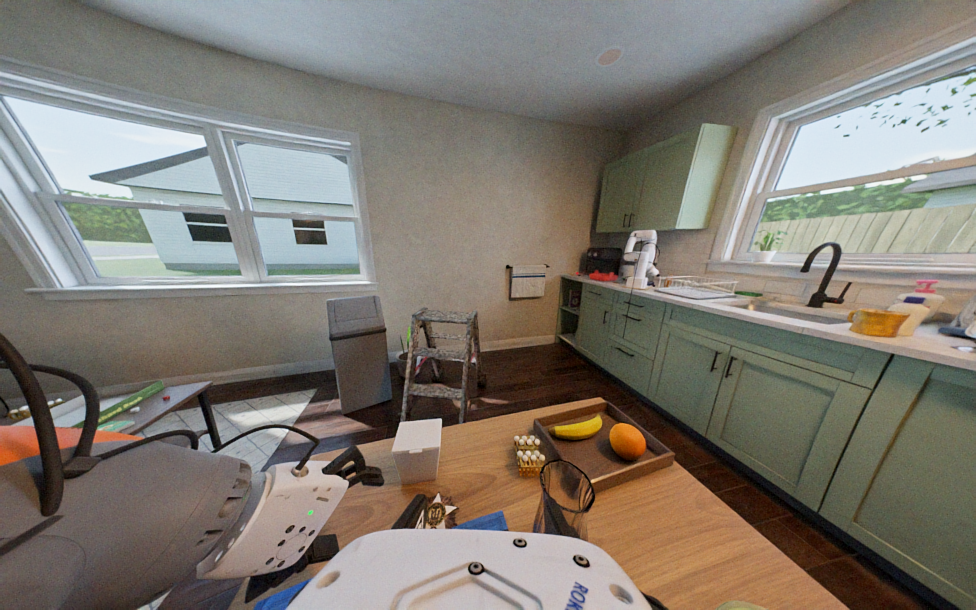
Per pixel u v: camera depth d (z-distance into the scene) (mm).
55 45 1559
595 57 1596
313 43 1551
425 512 144
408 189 2158
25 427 217
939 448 914
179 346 2006
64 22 1550
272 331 2147
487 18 1335
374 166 2046
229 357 2113
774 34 1536
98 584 202
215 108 1722
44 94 1655
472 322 1598
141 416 1175
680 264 2121
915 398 928
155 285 1924
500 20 1345
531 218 2549
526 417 700
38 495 184
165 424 1696
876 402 985
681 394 1603
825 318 1354
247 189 1962
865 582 1040
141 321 1912
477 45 1500
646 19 1366
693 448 1533
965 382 866
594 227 2789
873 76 1344
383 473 530
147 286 1883
